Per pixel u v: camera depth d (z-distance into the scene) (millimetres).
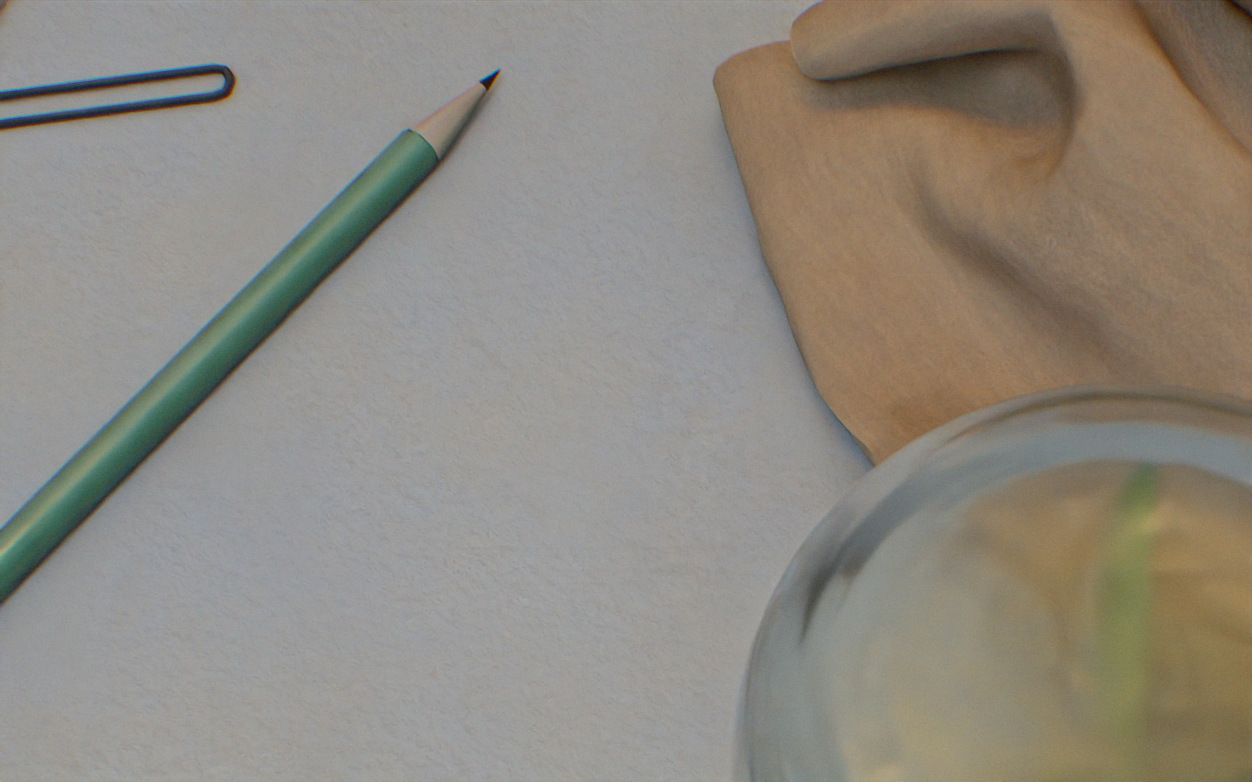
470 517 404
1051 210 382
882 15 396
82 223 436
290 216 434
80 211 438
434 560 401
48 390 421
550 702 388
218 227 434
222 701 392
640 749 383
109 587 403
